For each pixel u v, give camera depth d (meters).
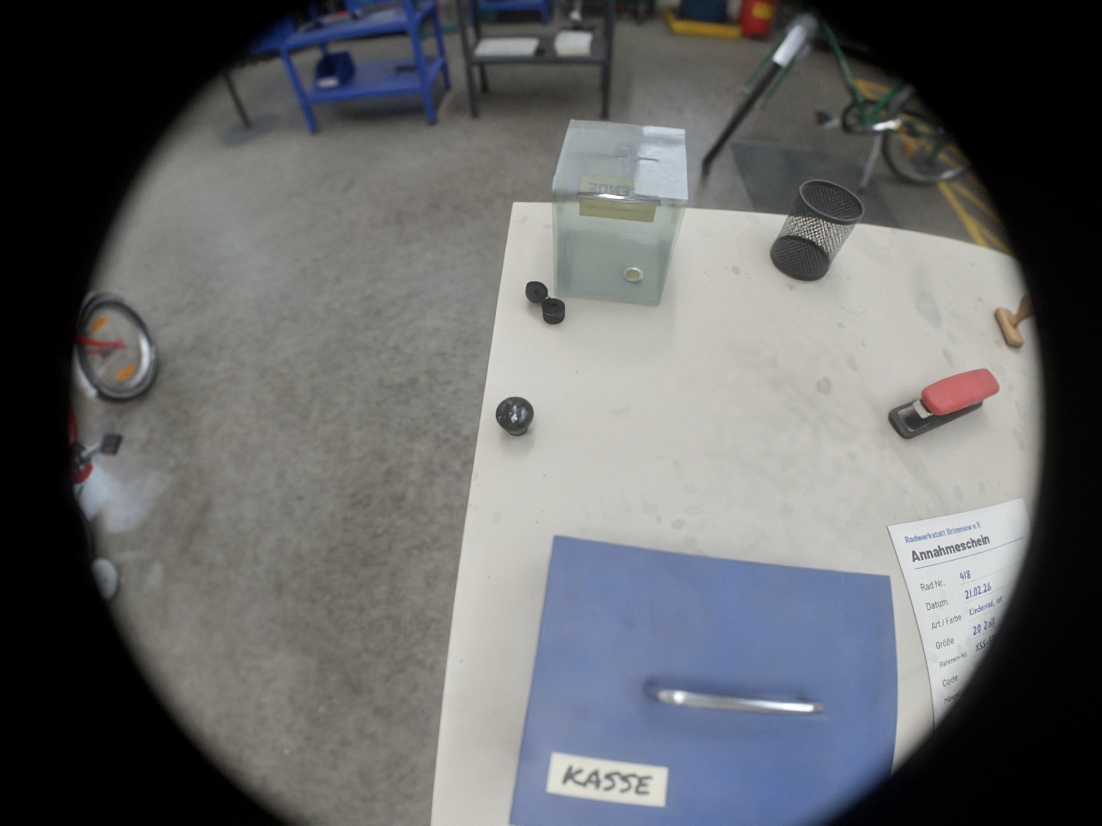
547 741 0.241
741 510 0.392
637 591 0.282
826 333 0.491
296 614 1.035
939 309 0.514
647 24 2.949
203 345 1.459
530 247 0.561
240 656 0.980
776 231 0.579
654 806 0.222
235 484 1.203
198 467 1.229
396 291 1.558
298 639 1.006
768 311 0.507
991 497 0.389
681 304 0.512
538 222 0.586
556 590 0.283
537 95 2.296
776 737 0.237
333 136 2.141
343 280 1.593
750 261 0.548
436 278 1.586
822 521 0.385
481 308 1.513
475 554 0.376
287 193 1.895
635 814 0.220
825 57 2.811
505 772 0.296
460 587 0.362
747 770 0.229
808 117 2.232
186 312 1.544
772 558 0.370
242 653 0.983
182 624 1.008
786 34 1.424
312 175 1.959
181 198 1.955
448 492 1.192
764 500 0.396
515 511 0.394
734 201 1.806
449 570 1.092
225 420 1.307
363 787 0.852
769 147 2.044
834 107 2.328
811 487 0.401
